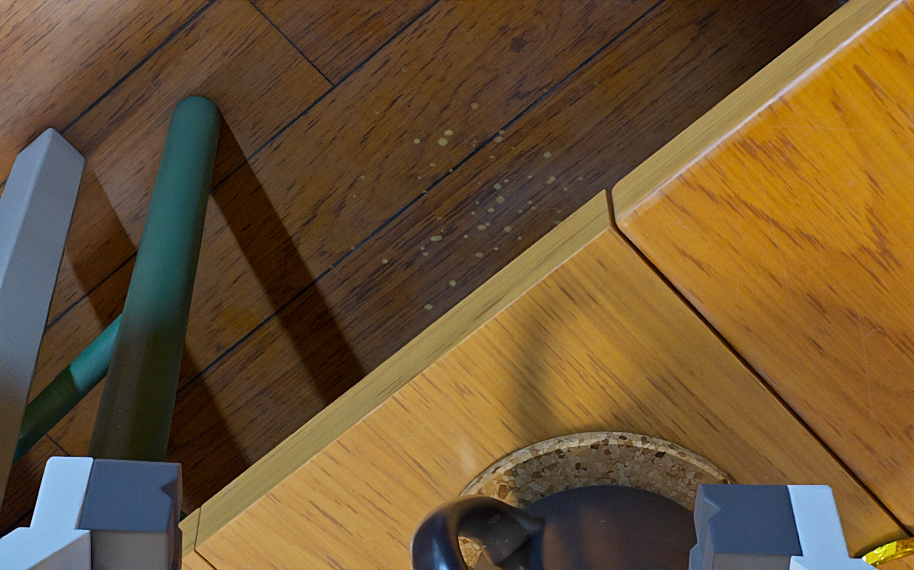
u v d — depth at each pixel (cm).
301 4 146.0
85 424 158.7
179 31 146.8
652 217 70.0
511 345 71.8
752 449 73.3
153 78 148.2
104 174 151.0
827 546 27.7
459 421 72.9
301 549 74.9
